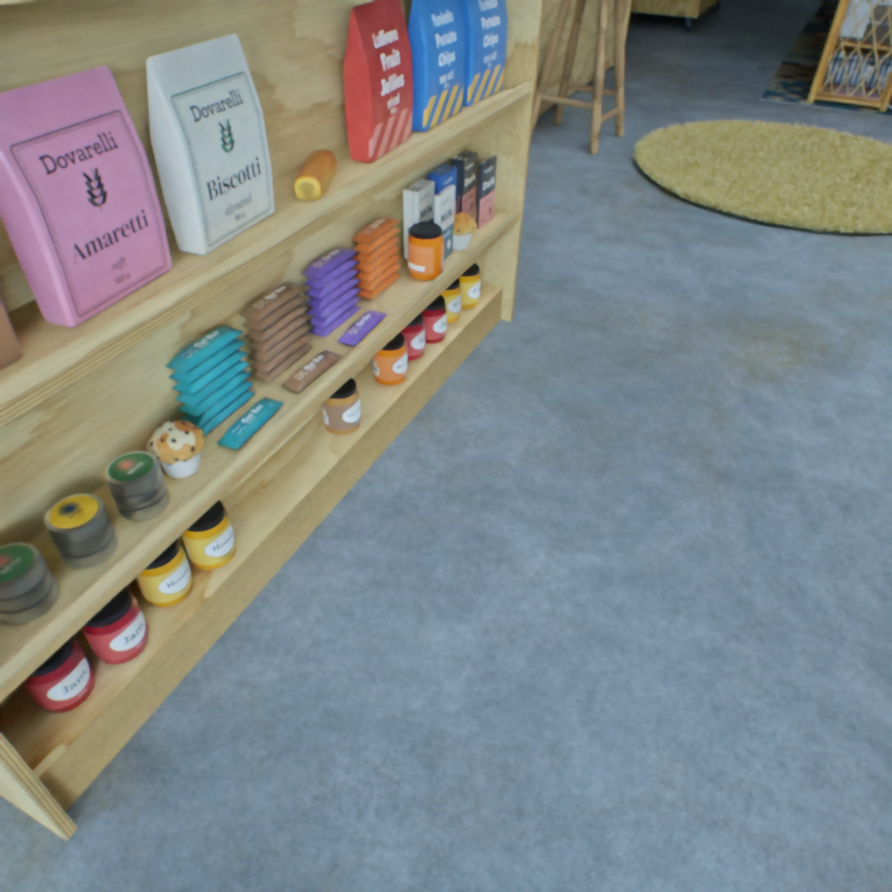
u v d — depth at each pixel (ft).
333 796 3.053
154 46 2.668
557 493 4.552
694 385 5.536
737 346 6.002
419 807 3.025
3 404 2.039
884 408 5.354
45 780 2.804
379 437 4.694
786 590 3.981
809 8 20.811
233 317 3.566
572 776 3.143
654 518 4.397
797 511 4.473
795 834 2.975
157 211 2.563
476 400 5.317
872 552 4.218
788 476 4.730
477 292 5.669
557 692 3.460
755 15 19.595
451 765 3.169
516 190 5.491
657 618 3.813
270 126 3.379
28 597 2.490
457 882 2.807
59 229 2.208
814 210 8.071
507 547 4.184
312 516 4.174
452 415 5.167
